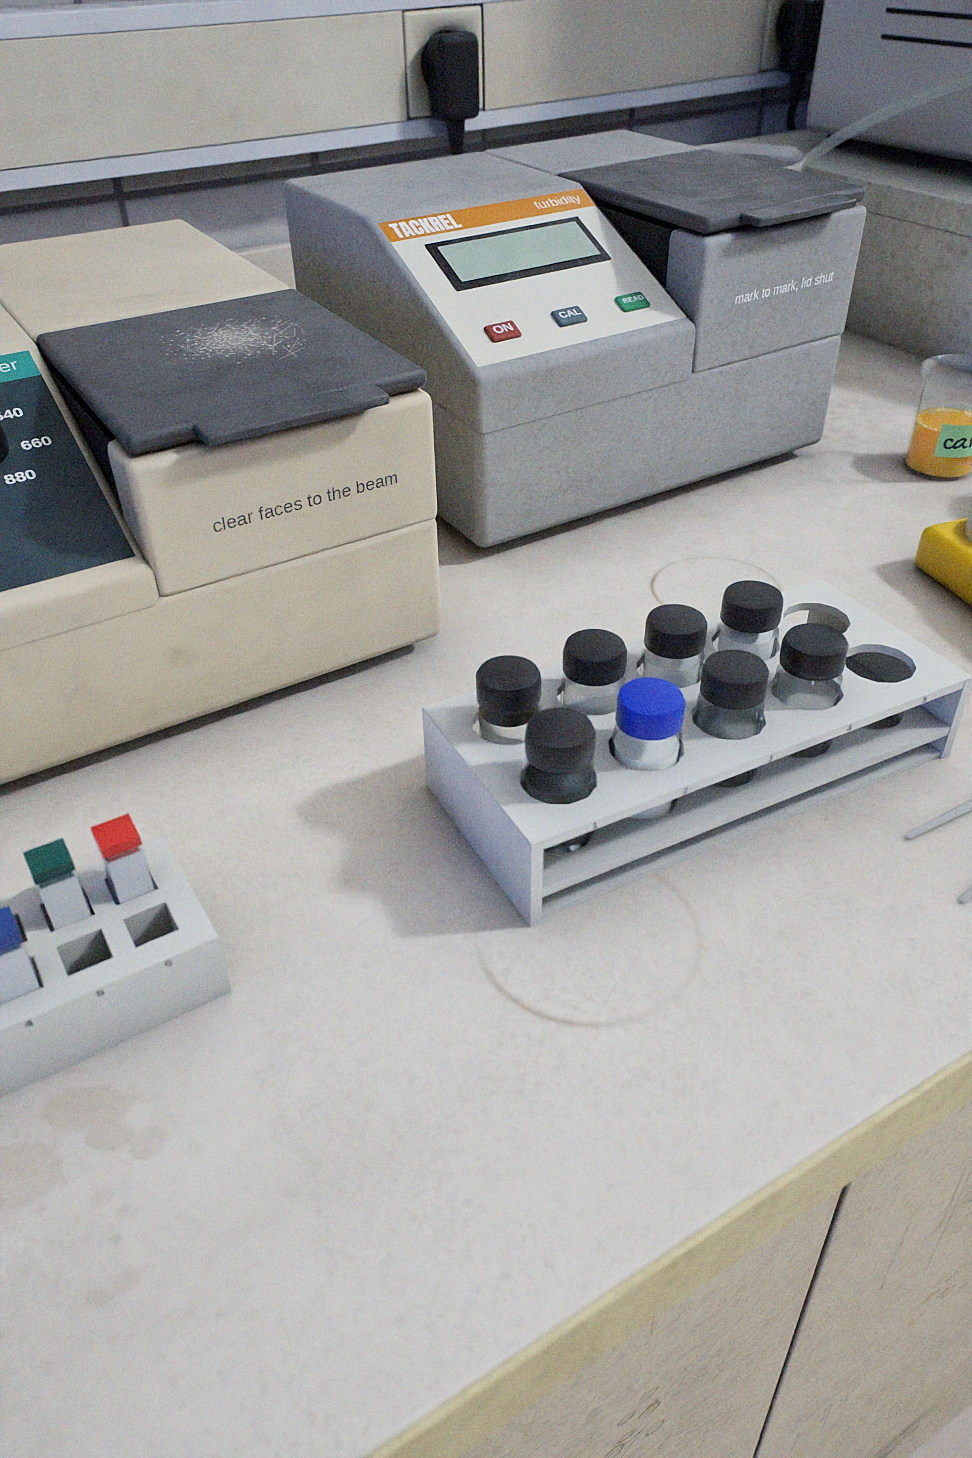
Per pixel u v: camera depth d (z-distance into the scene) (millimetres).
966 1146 515
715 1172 308
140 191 777
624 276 579
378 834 419
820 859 404
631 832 393
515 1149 315
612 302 566
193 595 431
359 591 472
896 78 812
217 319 491
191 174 787
